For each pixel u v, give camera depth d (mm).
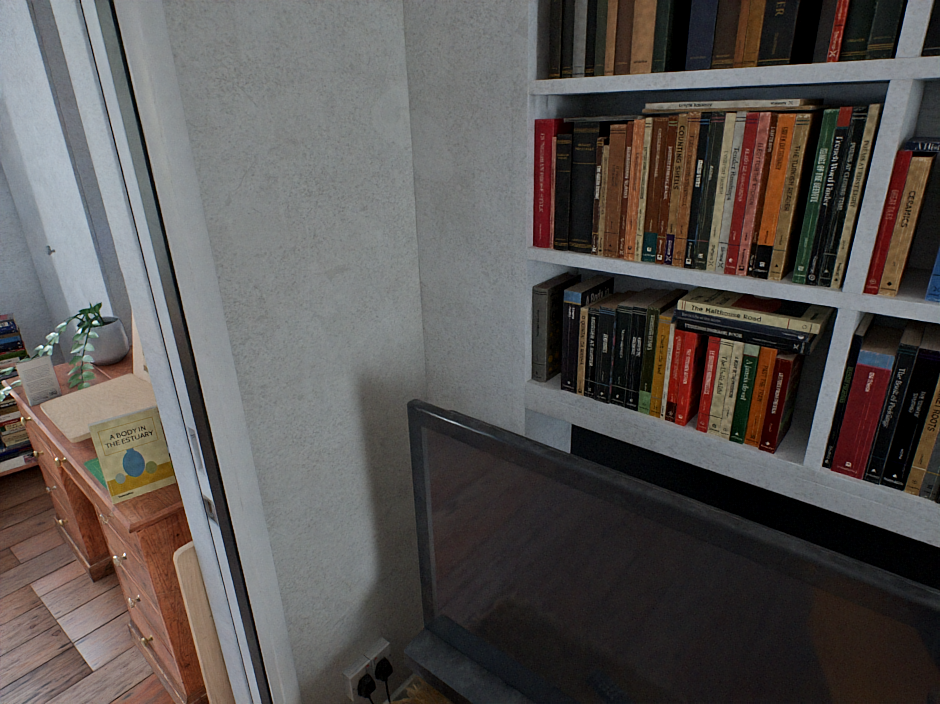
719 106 926
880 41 779
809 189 886
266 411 1196
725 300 1060
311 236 1186
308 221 1172
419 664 1321
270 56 1035
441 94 1240
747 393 1041
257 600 1278
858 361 916
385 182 1305
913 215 816
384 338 1412
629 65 998
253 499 1201
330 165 1183
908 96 770
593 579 990
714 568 833
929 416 880
